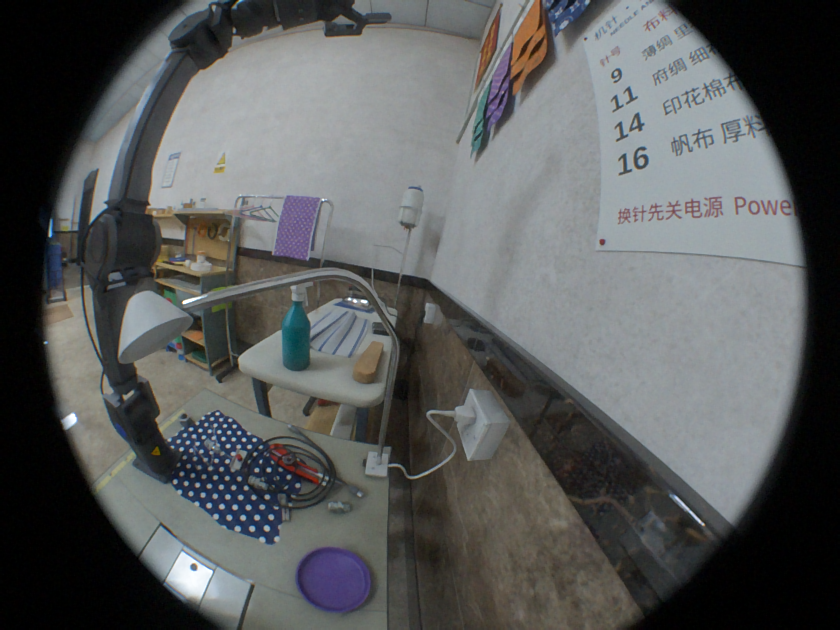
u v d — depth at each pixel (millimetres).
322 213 1374
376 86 1173
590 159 178
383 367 609
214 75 750
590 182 184
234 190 1217
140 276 97
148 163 65
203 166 1084
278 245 1129
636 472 64
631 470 69
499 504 197
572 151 211
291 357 446
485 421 245
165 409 576
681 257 81
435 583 216
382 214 1424
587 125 171
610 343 148
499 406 284
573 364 191
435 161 1376
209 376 1083
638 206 120
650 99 67
